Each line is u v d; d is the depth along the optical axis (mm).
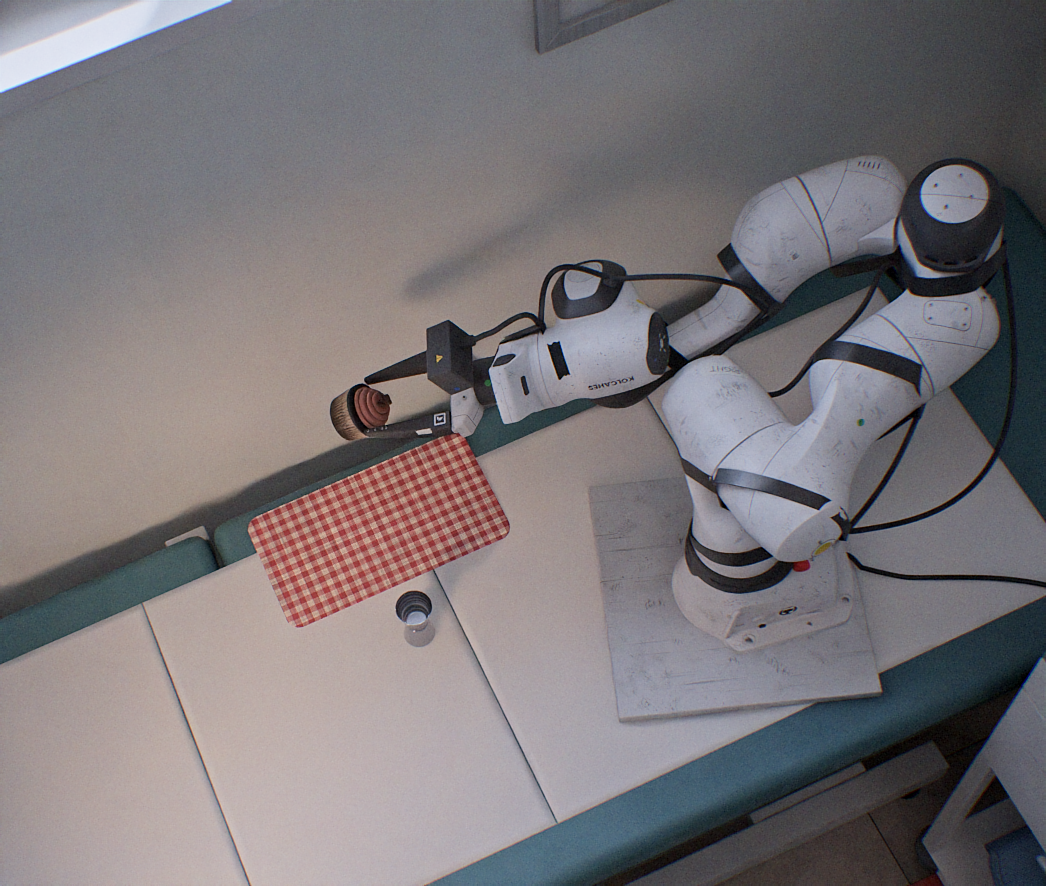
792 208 1788
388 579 2123
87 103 1578
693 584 1986
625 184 2057
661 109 1961
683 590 2024
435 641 2077
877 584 2052
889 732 1971
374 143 1797
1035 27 2150
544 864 1929
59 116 1576
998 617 2015
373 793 1991
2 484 2034
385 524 2161
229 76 1625
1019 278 2242
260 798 2003
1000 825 2438
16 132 1571
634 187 2071
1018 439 2127
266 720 2050
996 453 1820
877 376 1705
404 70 1722
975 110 2258
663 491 2126
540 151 1931
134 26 1539
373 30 1655
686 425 1760
